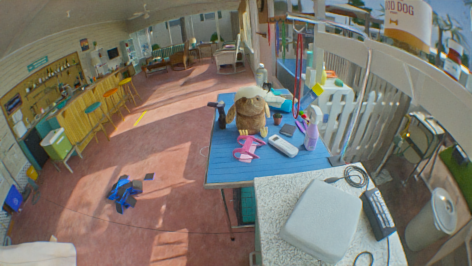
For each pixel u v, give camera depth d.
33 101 1.819
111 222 1.235
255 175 0.639
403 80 0.264
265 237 0.373
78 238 1.007
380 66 0.345
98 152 2.172
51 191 1.464
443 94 0.136
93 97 2.588
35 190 1.393
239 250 1.064
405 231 0.778
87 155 2.136
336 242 0.285
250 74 4.185
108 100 3.102
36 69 1.737
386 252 0.243
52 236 0.894
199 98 3.239
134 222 1.261
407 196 1.039
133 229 1.202
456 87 0.060
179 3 4.826
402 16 0.128
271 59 1.952
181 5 5.363
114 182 1.662
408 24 0.126
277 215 0.418
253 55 3.901
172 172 1.754
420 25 0.105
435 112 0.171
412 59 0.141
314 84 0.901
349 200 0.362
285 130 0.819
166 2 4.169
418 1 0.076
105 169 1.848
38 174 1.763
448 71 0.085
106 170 1.832
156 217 1.316
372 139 1.308
